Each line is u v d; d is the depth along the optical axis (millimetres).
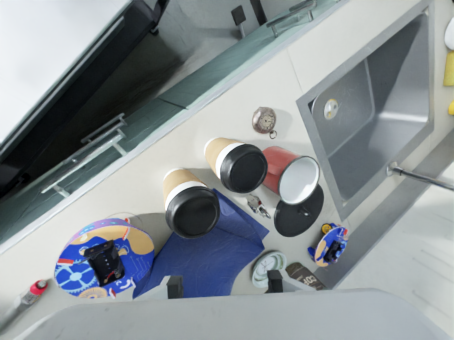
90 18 282
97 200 282
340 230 504
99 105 999
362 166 609
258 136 366
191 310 109
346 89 637
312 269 577
